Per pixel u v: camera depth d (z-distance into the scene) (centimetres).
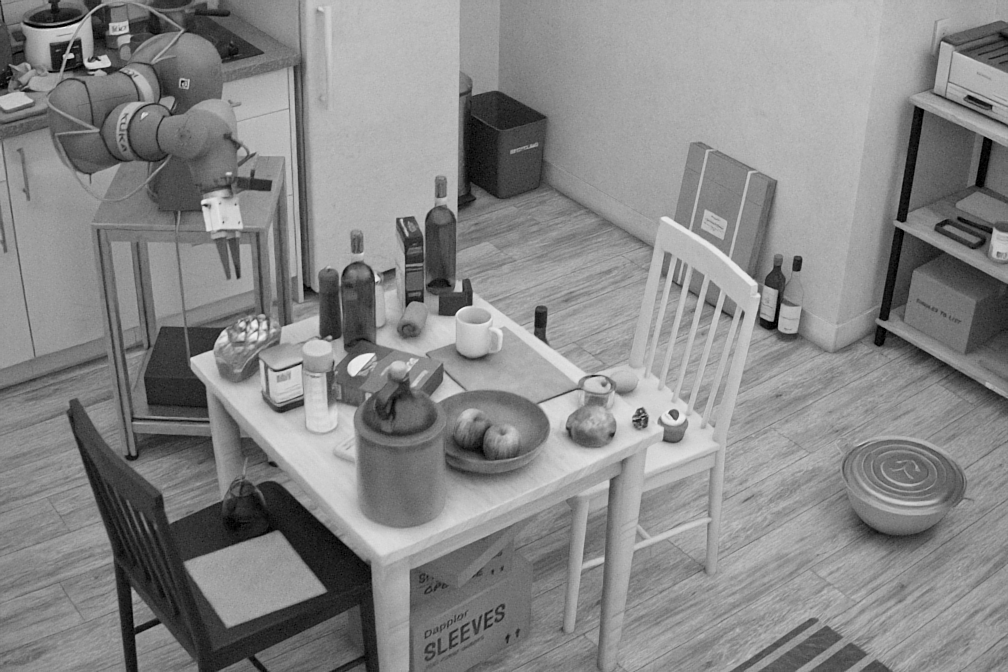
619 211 522.6
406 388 251.3
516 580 319.7
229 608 274.5
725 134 466.7
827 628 332.8
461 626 312.3
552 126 545.6
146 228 354.7
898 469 361.2
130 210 361.1
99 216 357.6
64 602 334.1
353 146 454.3
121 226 354.4
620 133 512.5
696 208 475.9
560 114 539.4
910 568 353.2
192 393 387.7
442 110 471.2
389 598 260.1
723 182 464.5
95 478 271.3
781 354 448.4
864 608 339.7
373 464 252.3
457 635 312.6
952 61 405.9
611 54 504.9
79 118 316.6
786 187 449.3
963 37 407.9
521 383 301.2
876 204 433.8
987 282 432.1
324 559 290.0
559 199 544.8
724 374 437.8
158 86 341.1
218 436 312.8
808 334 455.7
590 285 486.3
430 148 474.4
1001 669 316.8
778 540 365.1
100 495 278.7
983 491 382.3
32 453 389.5
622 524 297.1
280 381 286.3
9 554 348.9
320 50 432.0
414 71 457.6
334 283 309.8
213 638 266.4
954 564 354.0
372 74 447.8
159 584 274.3
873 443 374.5
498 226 523.8
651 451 327.2
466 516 261.4
